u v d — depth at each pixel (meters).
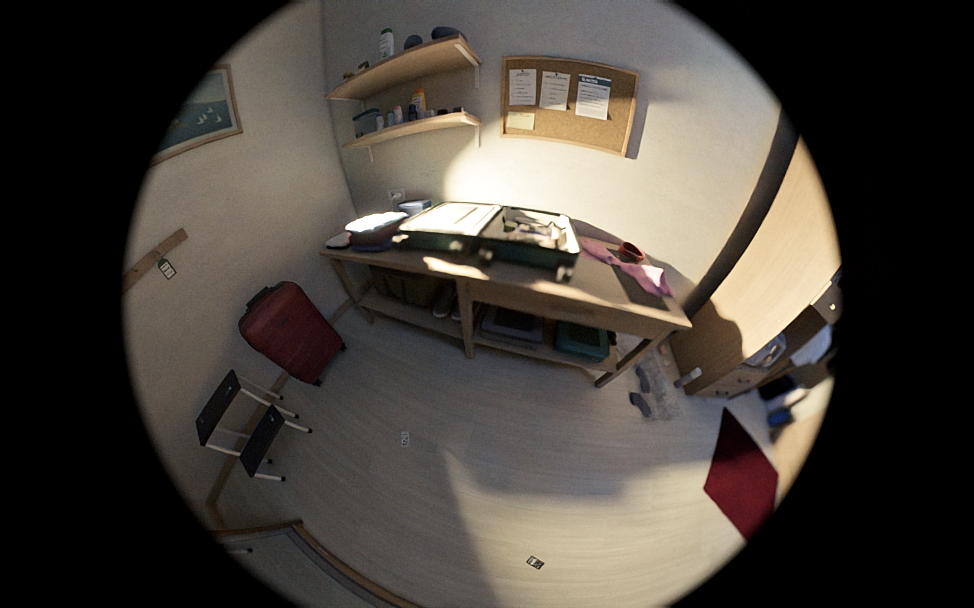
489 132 0.689
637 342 1.192
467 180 0.909
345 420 0.781
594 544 0.321
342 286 1.362
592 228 0.877
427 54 0.321
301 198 0.786
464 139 0.741
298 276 0.936
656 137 0.425
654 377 0.953
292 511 0.303
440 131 0.729
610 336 0.909
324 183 0.904
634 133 0.464
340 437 0.703
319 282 1.125
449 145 0.781
